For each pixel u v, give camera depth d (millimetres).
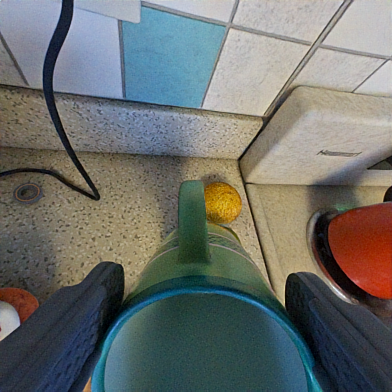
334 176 410
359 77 286
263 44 231
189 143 347
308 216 402
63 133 168
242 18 206
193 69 246
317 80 281
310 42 239
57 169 311
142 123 295
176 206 329
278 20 212
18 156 306
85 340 73
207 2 192
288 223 382
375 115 275
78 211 288
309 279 90
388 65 277
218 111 318
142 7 190
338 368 68
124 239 285
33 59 219
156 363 120
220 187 325
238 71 255
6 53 213
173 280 80
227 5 196
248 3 197
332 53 251
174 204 330
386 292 302
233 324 148
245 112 317
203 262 89
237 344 133
